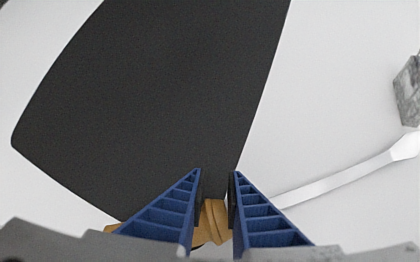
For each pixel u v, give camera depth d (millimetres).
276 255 55
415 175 126
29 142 184
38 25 282
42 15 294
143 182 153
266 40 189
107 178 158
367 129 147
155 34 212
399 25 184
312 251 55
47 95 205
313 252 55
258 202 101
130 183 154
